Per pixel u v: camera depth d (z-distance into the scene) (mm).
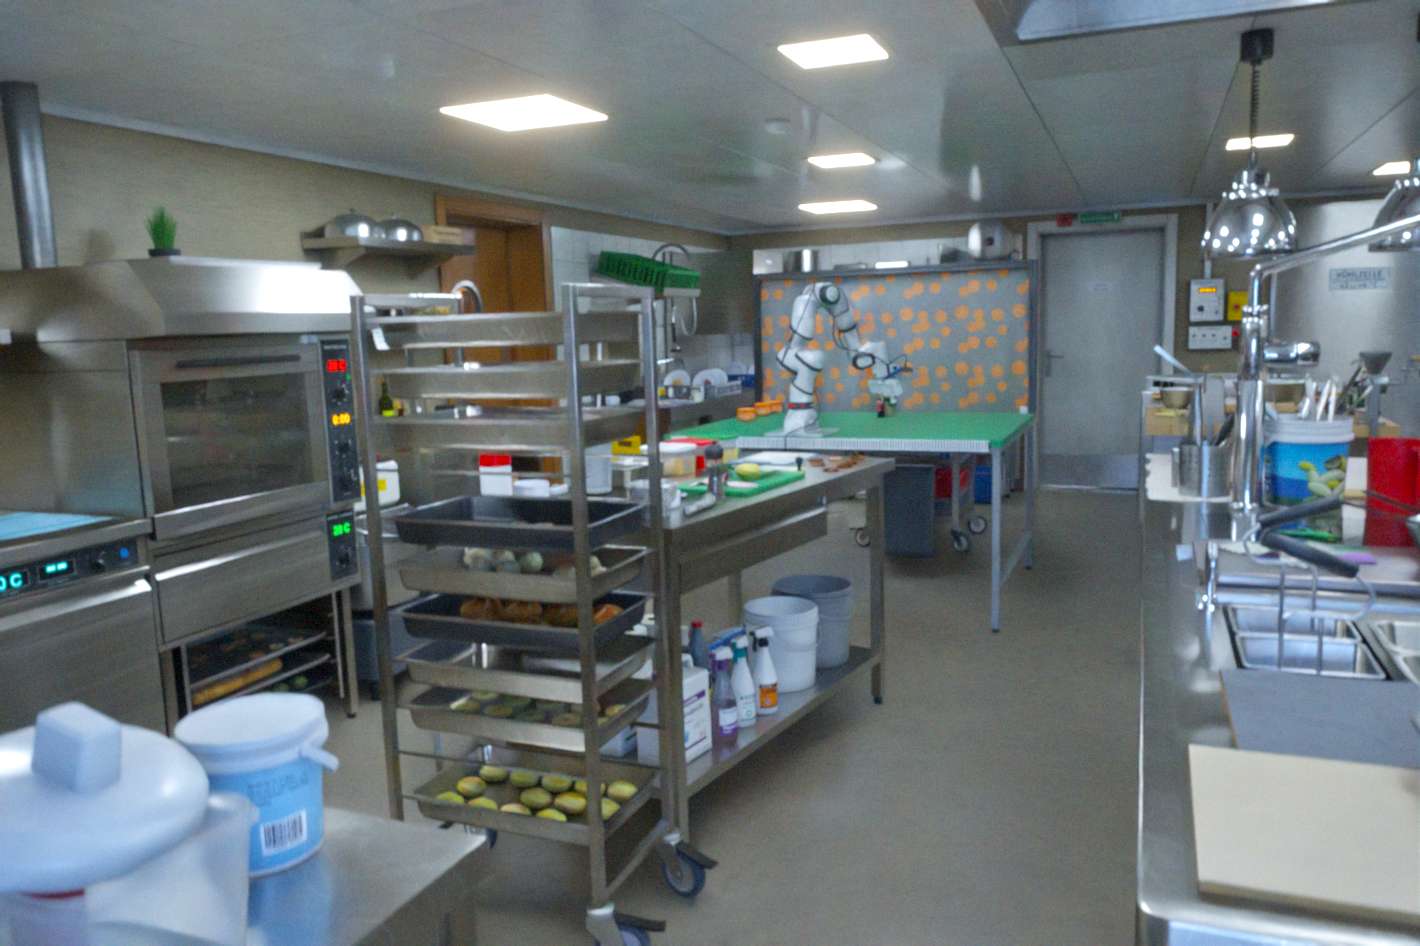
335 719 3856
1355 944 817
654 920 2488
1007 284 5654
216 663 3476
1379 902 852
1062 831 2853
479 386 2239
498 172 5304
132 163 3713
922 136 4640
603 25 2778
